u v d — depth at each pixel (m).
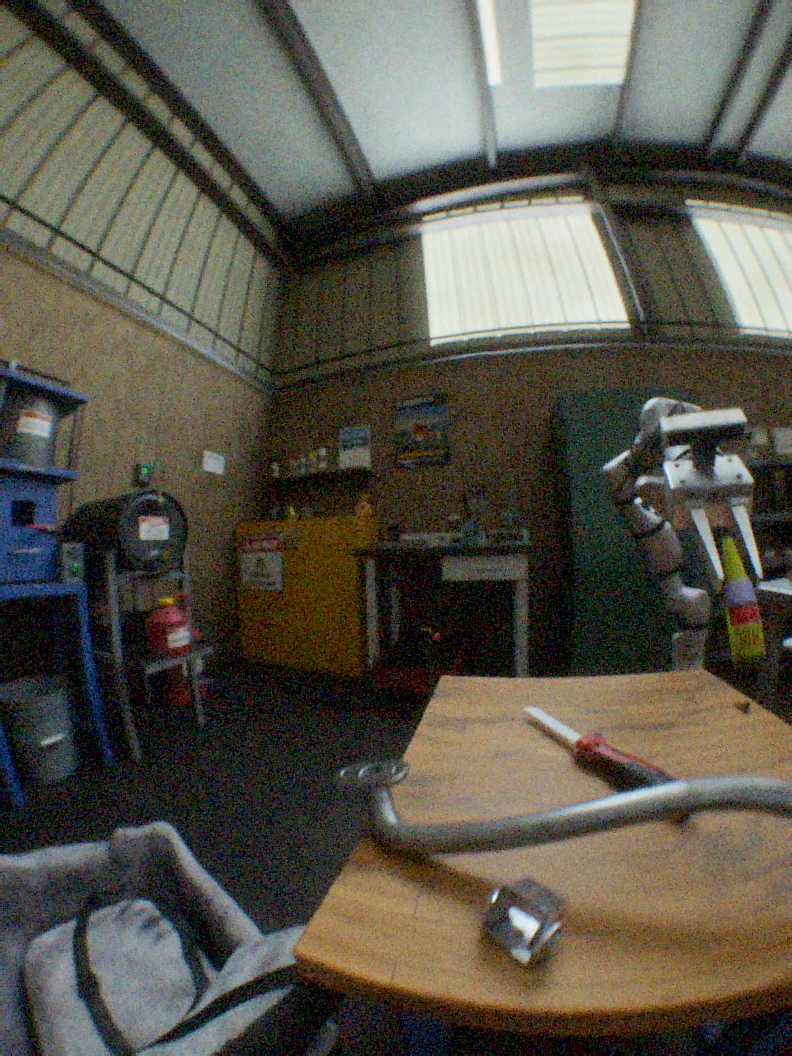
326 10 0.875
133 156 1.252
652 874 0.158
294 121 1.829
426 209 2.807
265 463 2.913
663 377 2.007
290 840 0.749
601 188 2.111
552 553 2.236
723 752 0.275
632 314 2.238
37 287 0.921
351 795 0.987
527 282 2.529
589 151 2.124
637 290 2.055
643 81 1.199
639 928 0.116
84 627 0.945
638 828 0.213
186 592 1.398
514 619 2.185
